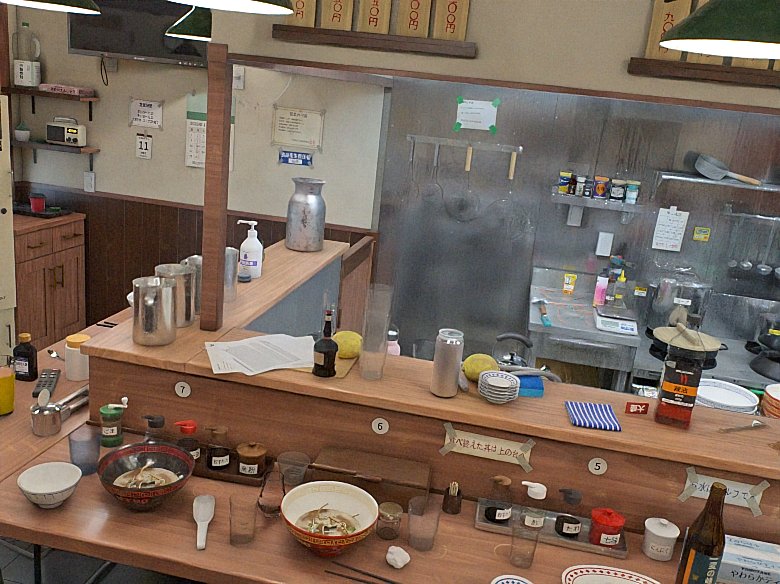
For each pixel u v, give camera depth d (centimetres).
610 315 330.2
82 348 181.8
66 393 205.0
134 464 163.4
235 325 207.4
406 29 168.3
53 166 441.5
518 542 157.6
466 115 384.1
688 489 160.8
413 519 161.9
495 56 167.6
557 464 165.8
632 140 372.0
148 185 432.1
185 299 198.9
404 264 412.8
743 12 106.6
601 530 156.4
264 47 177.7
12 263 357.6
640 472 162.3
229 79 183.7
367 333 423.5
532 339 330.8
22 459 169.2
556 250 393.7
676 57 158.5
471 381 184.4
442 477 172.5
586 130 375.2
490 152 387.6
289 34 173.2
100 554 143.4
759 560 151.7
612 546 157.0
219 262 195.1
